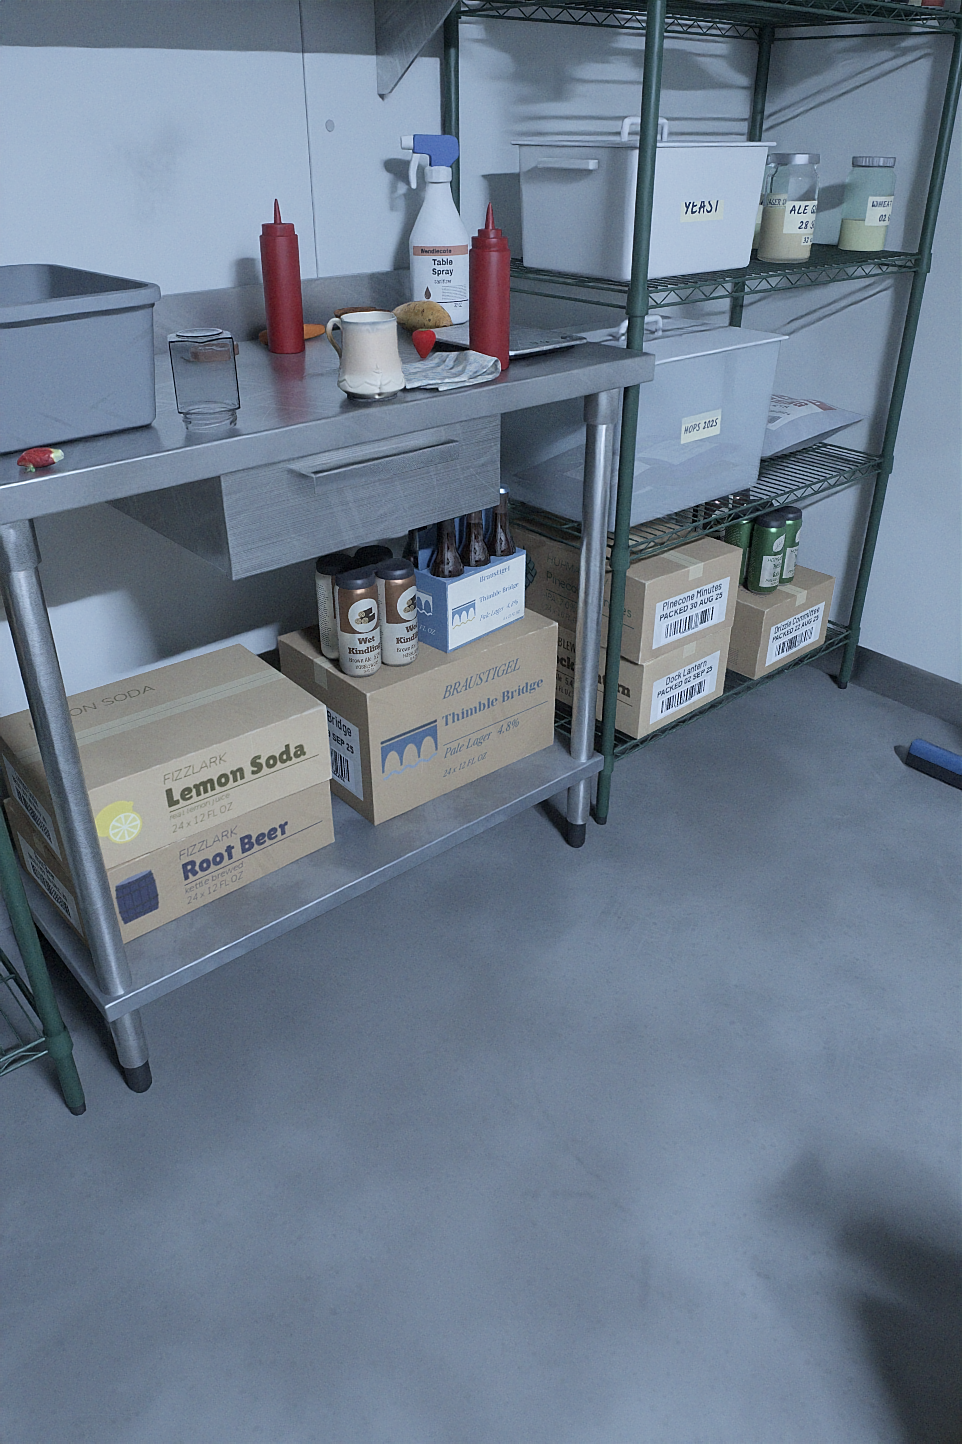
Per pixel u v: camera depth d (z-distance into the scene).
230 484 1.180
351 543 1.326
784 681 2.554
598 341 1.849
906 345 2.112
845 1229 1.289
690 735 2.333
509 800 1.762
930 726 2.364
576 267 1.686
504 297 1.372
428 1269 1.248
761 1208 1.316
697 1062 1.525
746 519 1.974
